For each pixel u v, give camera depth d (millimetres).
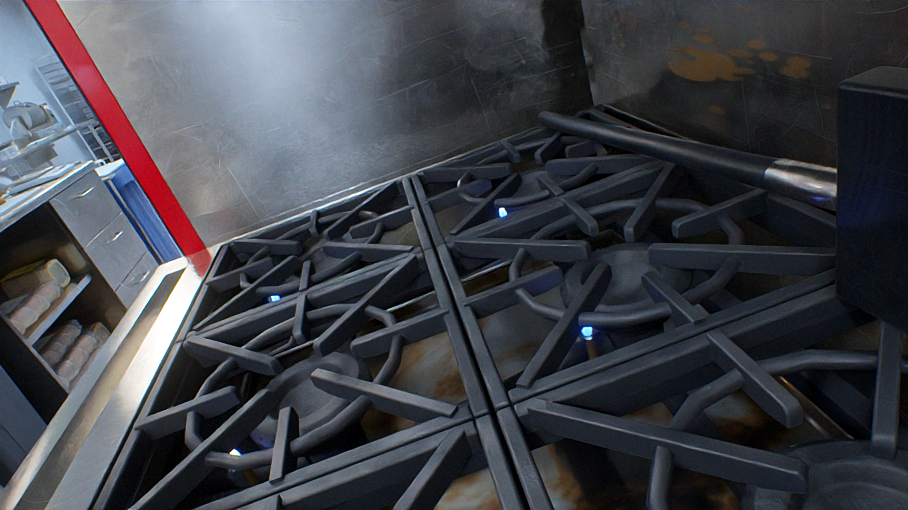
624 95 833
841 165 334
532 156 949
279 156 1000
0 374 1842
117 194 2964
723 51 564
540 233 609
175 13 877
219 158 983
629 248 577
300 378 575
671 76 681
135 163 963
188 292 782
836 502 311
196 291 776
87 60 884
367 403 459
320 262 832
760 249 454
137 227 3106
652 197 588
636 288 537
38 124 6254
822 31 435
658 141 557
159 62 902
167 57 901
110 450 506
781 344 406
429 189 925
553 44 998
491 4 951
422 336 532
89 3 851
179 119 945
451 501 623
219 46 907
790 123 507
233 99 946
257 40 913
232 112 954
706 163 479
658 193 599
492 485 624
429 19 945
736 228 501
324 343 549
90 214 2597
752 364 355
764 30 496
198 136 962
